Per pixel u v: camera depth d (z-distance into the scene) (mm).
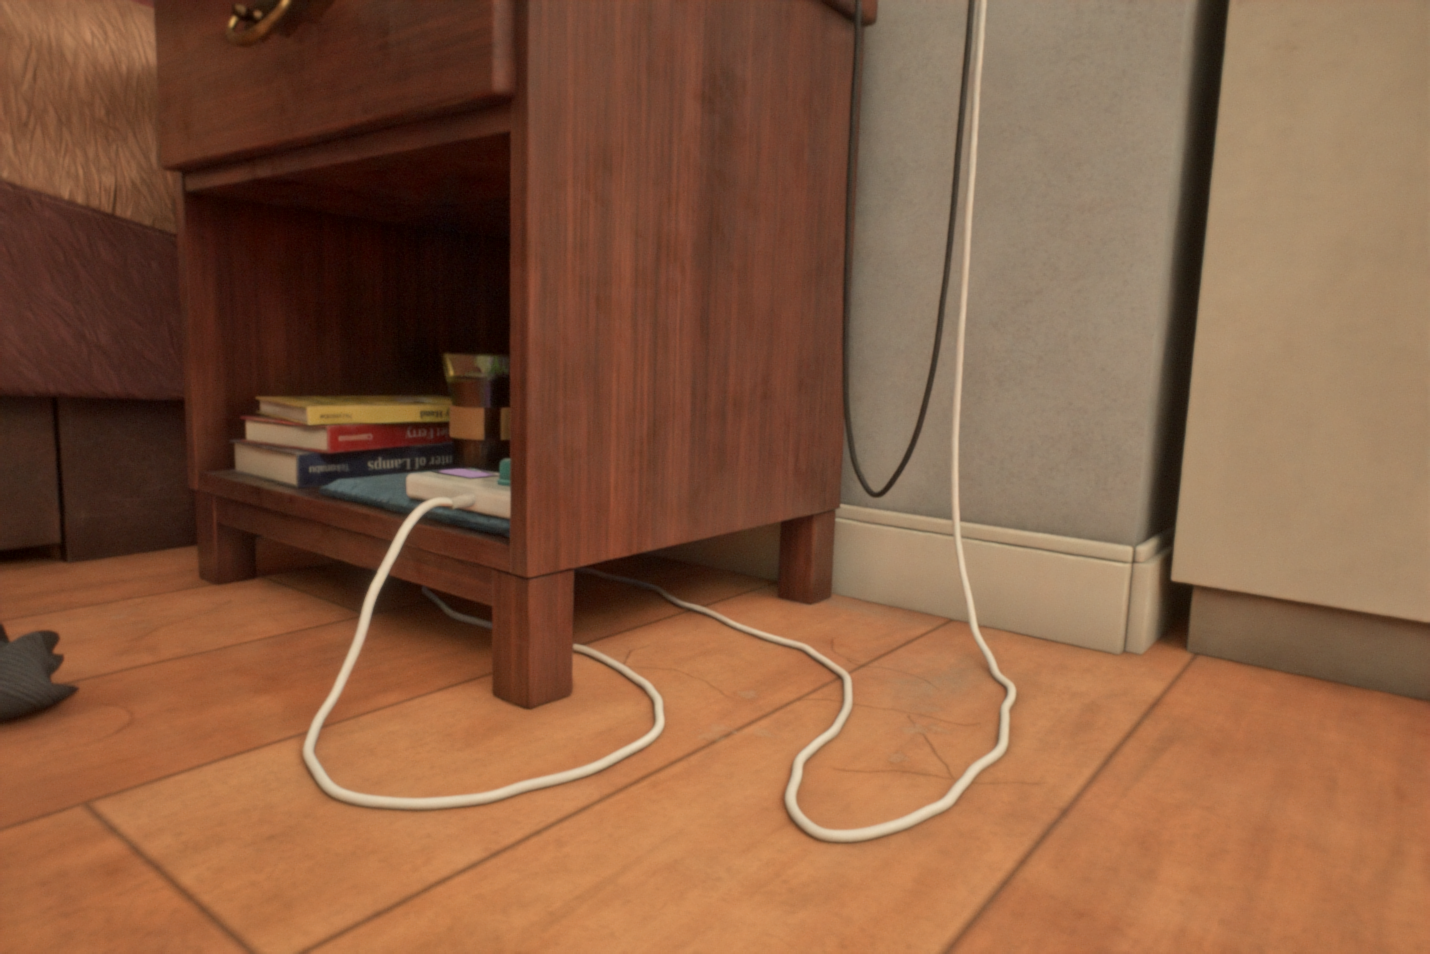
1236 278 710
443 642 729
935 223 829
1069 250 759
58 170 882
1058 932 383
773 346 768
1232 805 499
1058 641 779
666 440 672
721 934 374
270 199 862
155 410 987
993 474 815
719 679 666
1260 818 485
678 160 650
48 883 394
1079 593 764
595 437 614
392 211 916
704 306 690
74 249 898
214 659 674
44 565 928
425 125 607
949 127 813
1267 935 385
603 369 613
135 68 915
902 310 856
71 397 925
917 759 544
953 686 667
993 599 811
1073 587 767
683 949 364
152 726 556
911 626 813
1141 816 483
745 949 365
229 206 867
